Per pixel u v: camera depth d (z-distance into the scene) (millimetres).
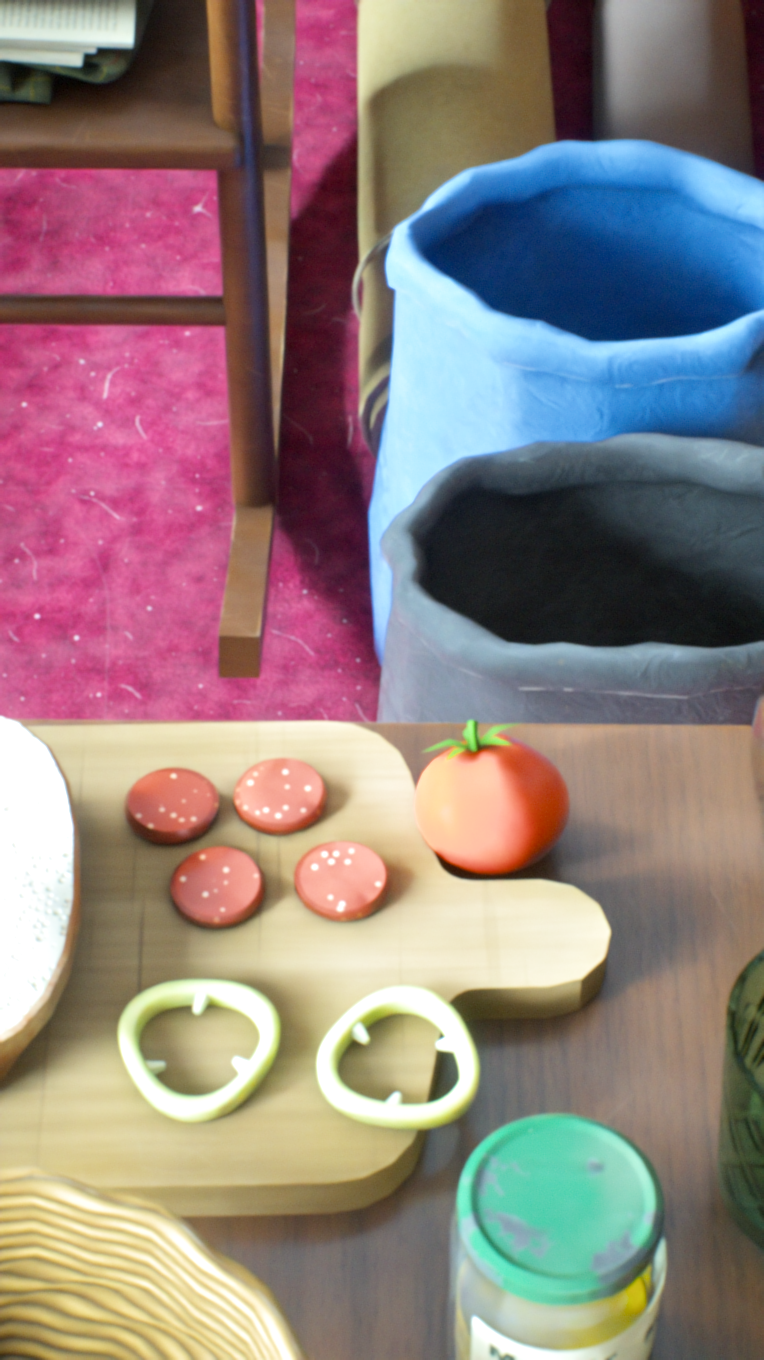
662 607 1765
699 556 1721
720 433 1736
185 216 2406
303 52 2564
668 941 952
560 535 1715
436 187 2194
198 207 2414
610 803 993
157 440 2219
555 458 1644
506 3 2371
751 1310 859
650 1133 901
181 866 943
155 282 2347
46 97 1836
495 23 2344
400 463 1832
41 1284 815
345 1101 878
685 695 1534
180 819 956
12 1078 893
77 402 2248
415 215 1757
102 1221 798
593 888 967
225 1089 881
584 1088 912
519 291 1885
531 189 1799
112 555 2133
